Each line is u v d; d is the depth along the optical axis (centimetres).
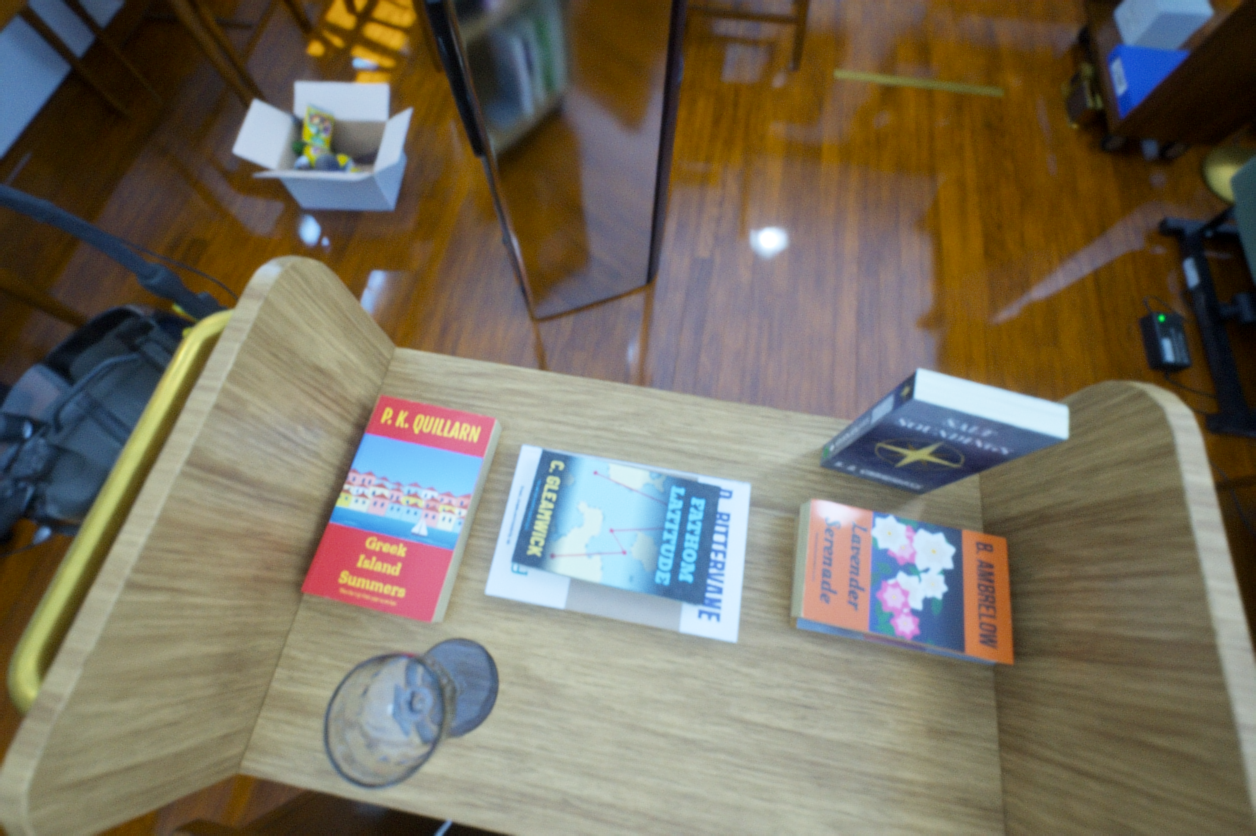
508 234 123.4
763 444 56.3
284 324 42.8
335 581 48.6
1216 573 32.2
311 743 46.7
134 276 161.6
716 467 55.5
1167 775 32.3
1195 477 34.3
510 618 50.3
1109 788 35.8
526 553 46.4
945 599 45.1
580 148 103.1
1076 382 145.5
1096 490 40.7
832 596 45.3
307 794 64.9
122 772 34.8
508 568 49.2
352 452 55.9
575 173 108.3
